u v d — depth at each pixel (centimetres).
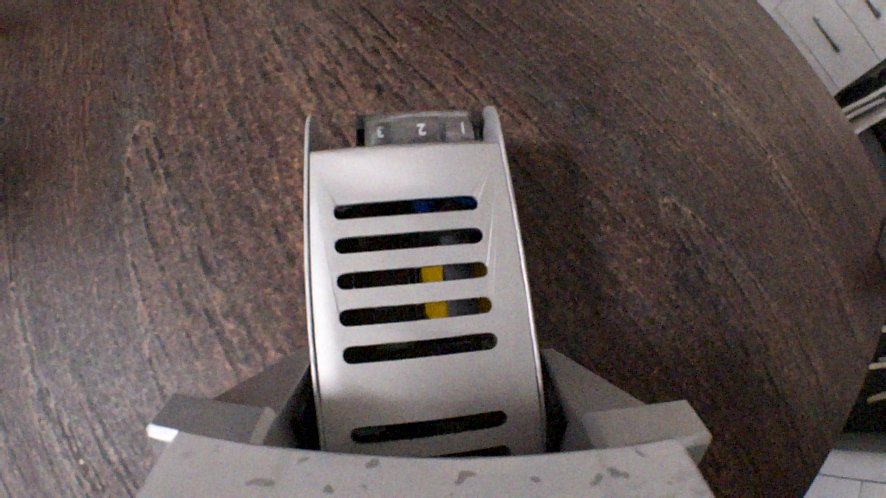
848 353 13.5
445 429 10.5
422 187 8.9
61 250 10.7
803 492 11.4
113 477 9.2
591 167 13.8
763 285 13.6
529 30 15.2
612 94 14.9
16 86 12.1
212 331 10.9
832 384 12.9
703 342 12.6
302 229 12.1
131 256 11.1
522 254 8.7
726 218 14.1
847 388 13.0
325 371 7.7
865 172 17.4
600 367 12.0
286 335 11.2
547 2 15.9
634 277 12.9
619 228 13.3
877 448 55.5
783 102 17.1
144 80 12.8
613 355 12.1
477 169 9.1
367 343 7.9
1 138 11.3
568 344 12.1
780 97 17.1
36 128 11.7
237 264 11.5
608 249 13.0
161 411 5.5
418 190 8.9
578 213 13.2
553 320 12.2
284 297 11.5
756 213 14.5
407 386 7.8
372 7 14.7
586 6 16.2
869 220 16.3
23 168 11.2
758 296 13.4
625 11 16.6
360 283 10.6
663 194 13.9
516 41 15.0
